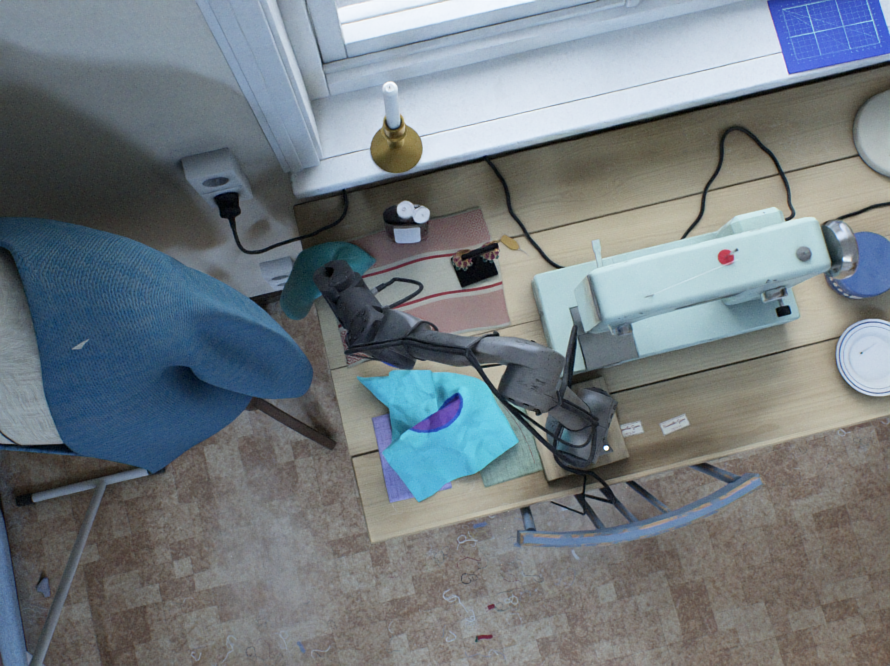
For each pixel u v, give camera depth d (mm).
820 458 2178
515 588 2133
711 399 1463
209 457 2184
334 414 2200
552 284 1432
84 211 1342
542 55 1388
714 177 1516
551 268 1499
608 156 1529
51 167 1159
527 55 1389
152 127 1114
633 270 1221
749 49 1388
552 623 2120
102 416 876
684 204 1515
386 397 1441
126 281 807
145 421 948
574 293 1346
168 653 2113
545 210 1514
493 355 1011
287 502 2167
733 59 1386
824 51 1384
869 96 1544
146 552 2149
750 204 1515
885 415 1458
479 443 1428
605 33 1394
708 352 1475
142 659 2111
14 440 907
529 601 2128
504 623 2120
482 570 2140
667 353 1475
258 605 2129
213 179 1280
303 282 1479
